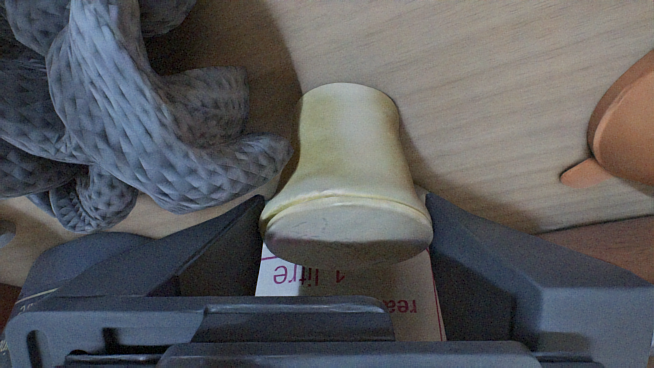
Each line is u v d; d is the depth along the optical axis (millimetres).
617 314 72
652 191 221
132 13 77
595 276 76
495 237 98
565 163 197
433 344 56
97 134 87
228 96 105
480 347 55
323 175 121
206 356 54
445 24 127
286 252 140
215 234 103
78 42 75
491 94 155
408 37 132
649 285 72
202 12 123
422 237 130
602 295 71
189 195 95
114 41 72
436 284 133
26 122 108
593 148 175
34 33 100
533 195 224
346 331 62
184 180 90
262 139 117
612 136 161
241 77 116
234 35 131
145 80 79
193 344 57
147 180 90
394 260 148
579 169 196
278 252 140
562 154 190
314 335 61
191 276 85
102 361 64
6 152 120
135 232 265
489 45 135
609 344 74
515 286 80
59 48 87
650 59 137
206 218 247
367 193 114
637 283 73
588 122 170
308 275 187
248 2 120
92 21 71
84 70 82
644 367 75
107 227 156
